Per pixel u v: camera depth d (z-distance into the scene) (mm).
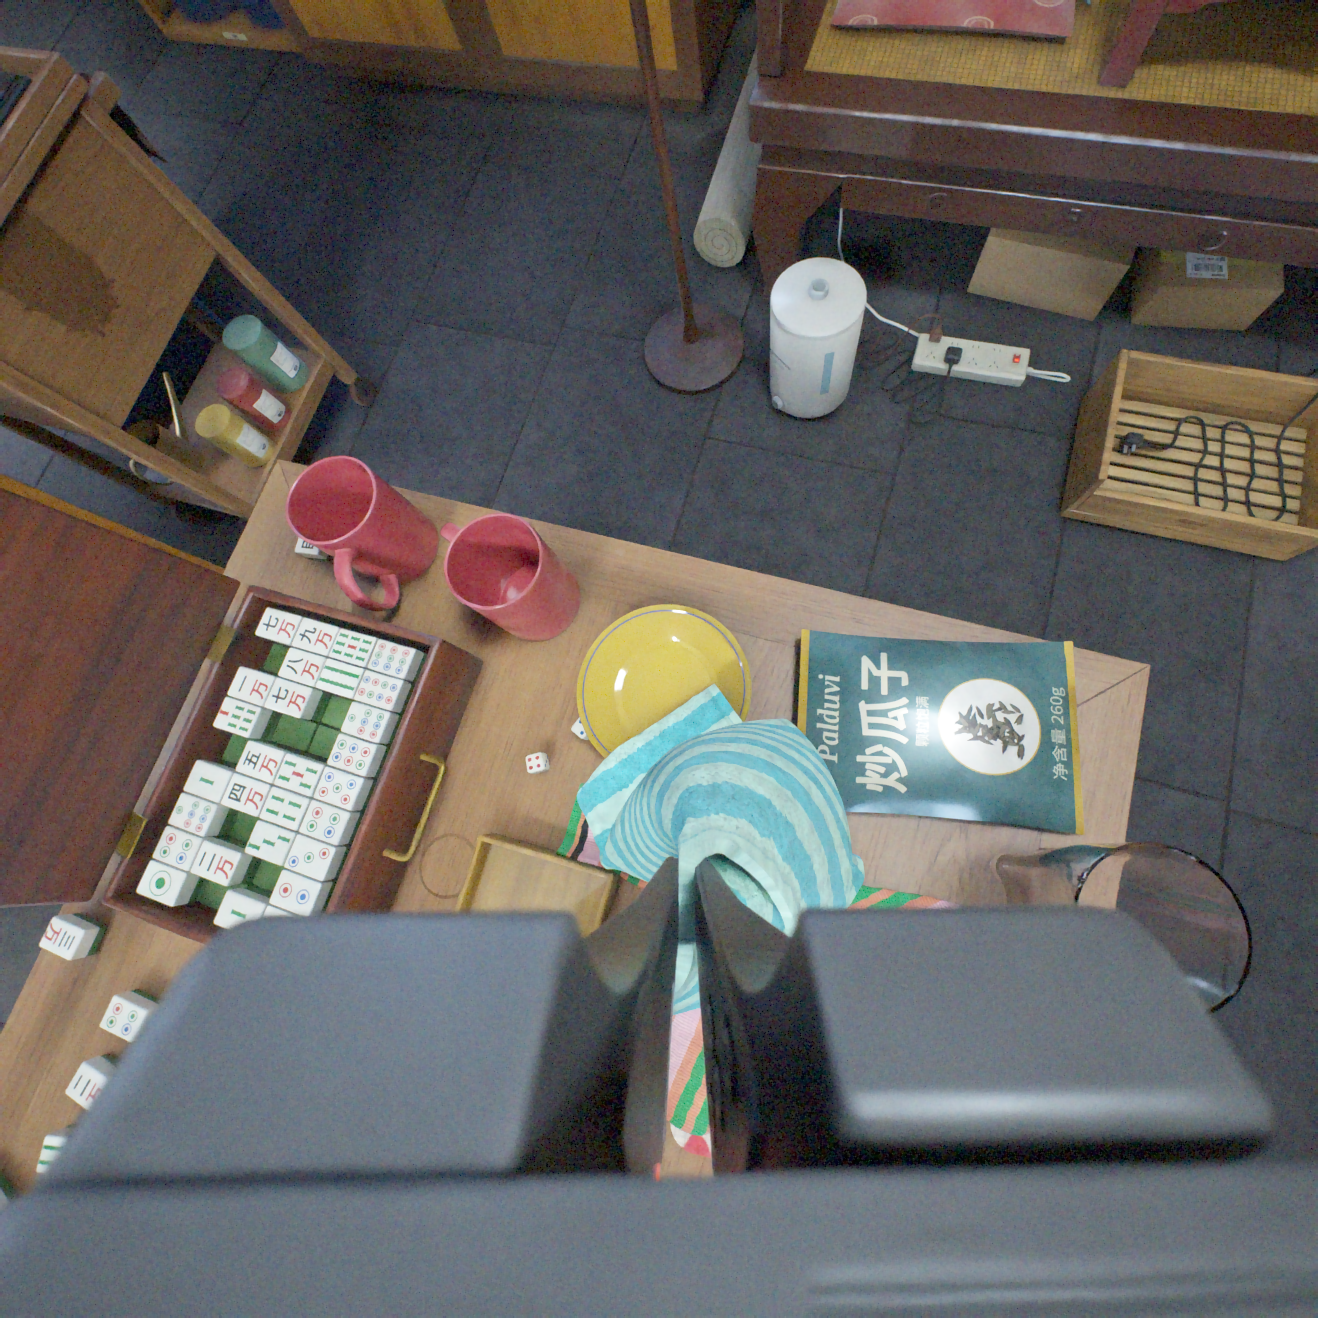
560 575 494
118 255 988
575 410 1496
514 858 496
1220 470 1235
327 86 1880
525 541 514
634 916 93
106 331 999
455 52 1687
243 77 1933
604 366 1517
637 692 516
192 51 1992
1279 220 1028
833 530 1346
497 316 1594
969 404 1382
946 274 1471
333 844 450
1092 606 1245
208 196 1823
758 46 1035
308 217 1756
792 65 1076
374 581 578
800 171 1169
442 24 1629
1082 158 1004
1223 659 1192
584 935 475
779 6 975
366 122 1824
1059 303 1387
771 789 219
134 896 464
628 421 1472
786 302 1168
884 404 1407
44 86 850
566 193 1668
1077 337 1392
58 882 431
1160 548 1257
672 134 1675
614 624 514
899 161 1113
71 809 430
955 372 1383
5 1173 487
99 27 2080
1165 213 1059
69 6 2127
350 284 1677
